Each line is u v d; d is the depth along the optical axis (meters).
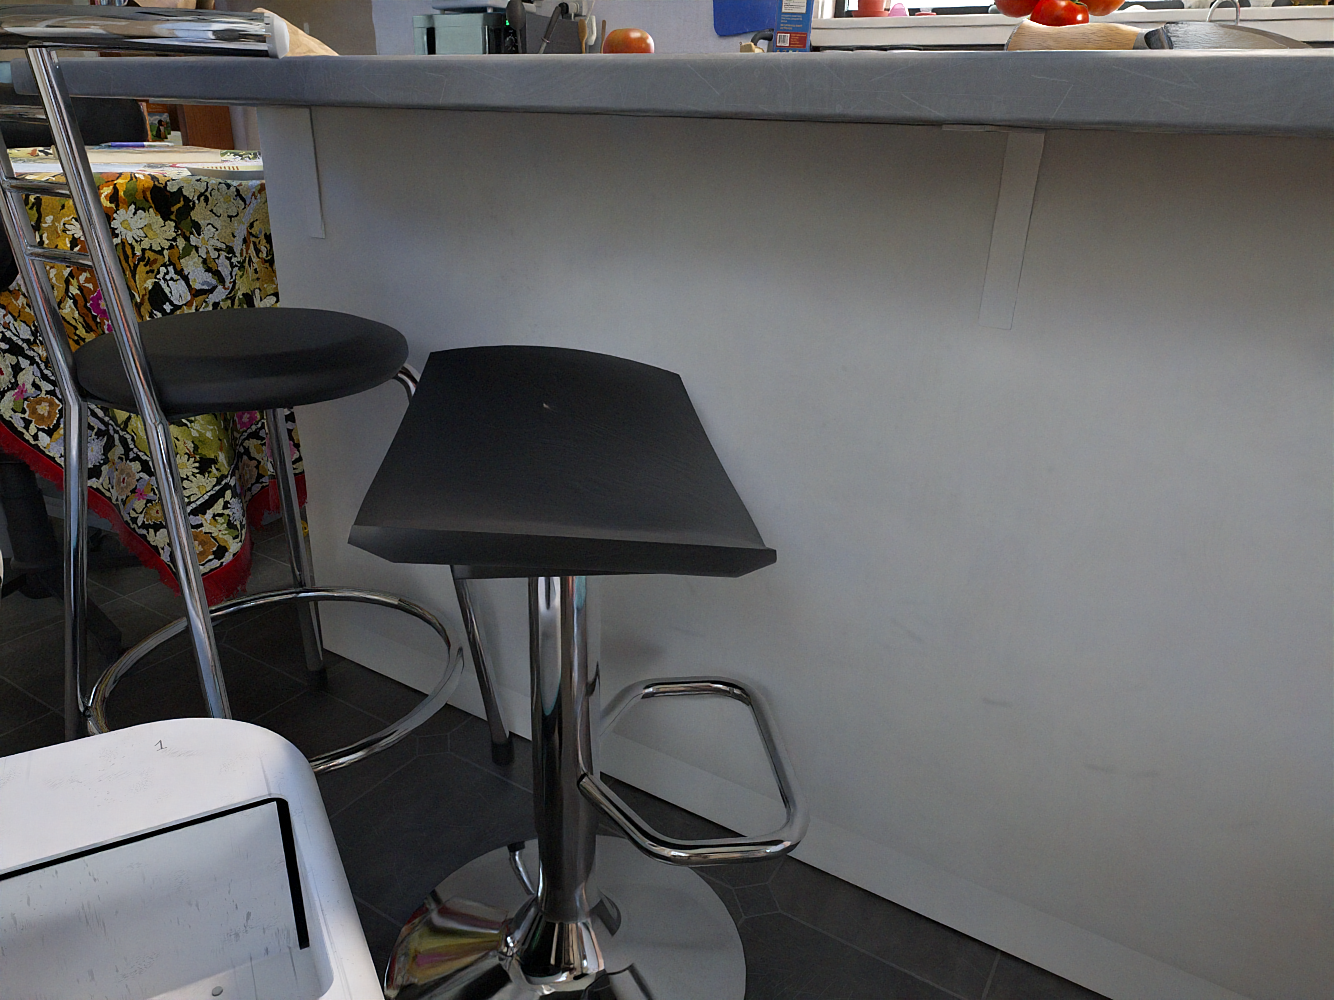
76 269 1.291
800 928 1.080
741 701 1.040
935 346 0.881
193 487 1.418
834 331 0.930
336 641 1.574
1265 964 0.898
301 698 1.469
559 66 0.669
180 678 1.510
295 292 1.349
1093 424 0.829
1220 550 0.806
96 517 1.682
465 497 0.746
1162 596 0.843
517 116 1.051
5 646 1.581
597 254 1.052
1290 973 0.888
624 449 0.885
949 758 1.013
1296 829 0.844
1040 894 1.006
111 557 1.646
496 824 1.222
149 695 1.464
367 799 1.258
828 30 2.967
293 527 1.333
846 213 0.887
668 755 1.240
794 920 1.090
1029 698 0.942
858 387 0.935
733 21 3.144
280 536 2.023
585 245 1.056
